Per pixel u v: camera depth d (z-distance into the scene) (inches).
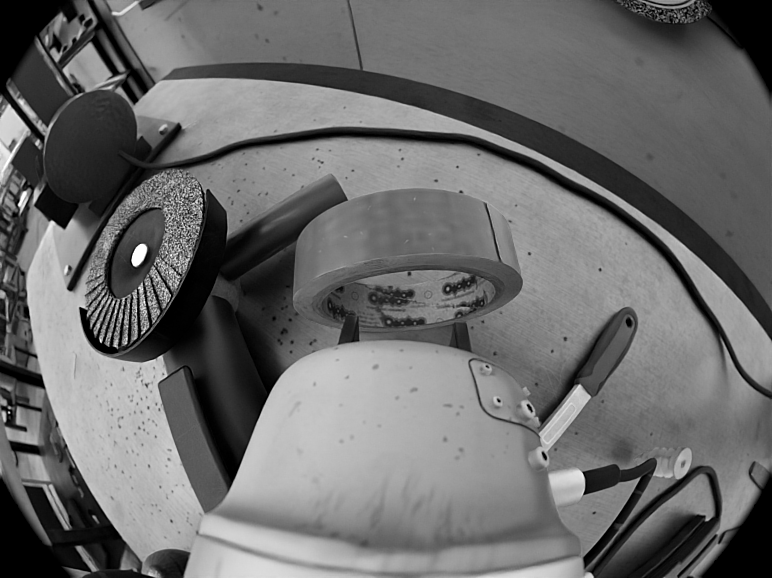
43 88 4.94
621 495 5.01
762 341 4.99
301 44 11.68
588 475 2.19
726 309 6.11
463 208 4.05
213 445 4.22
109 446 6.79
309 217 7.51
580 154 9.02
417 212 3.87
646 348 6.42
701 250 7.10
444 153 9.42
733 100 2.70
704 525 2.72
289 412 2.28
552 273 7.59
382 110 10.56
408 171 9.27
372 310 6.98
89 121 6.79
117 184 10.67
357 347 2.82
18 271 61.67
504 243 4.26
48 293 10.18
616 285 7.22
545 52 6.92
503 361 6.95
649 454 4.56
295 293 4.64
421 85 11.03
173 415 4.43
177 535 5.60
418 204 3.92
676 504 4.18
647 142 7.01
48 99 5.82
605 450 5.67
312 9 9.29
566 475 2.19
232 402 5.32
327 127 10.18
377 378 2.39
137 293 4.79
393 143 9.80
